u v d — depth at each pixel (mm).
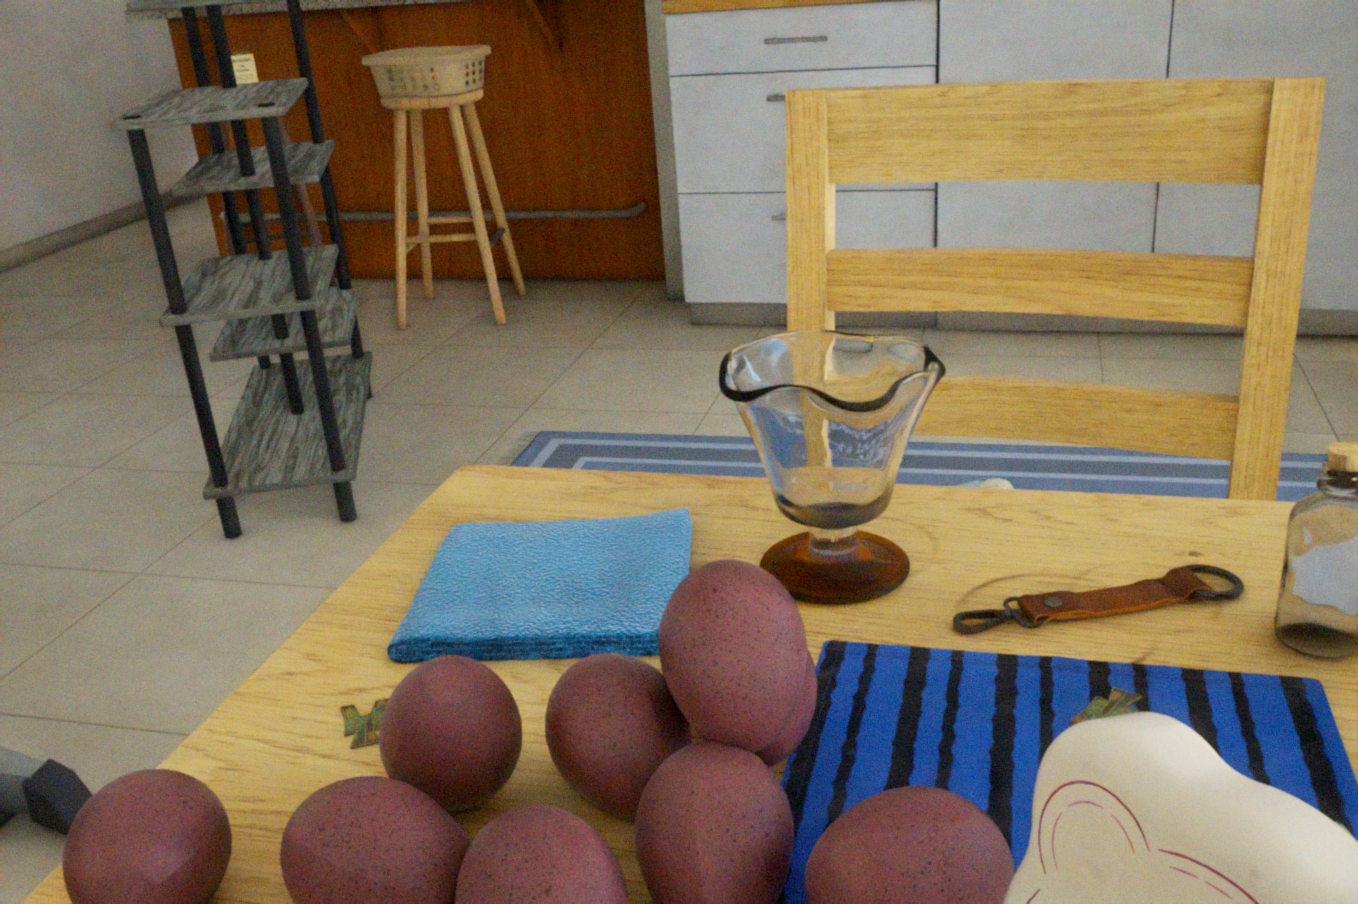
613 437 2861
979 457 2620
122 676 2080
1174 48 2936
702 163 3357
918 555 714
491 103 3965
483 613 666
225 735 600
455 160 4076
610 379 3235
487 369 3375
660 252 4025
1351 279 3043
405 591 718
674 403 3046
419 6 3896
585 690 512
